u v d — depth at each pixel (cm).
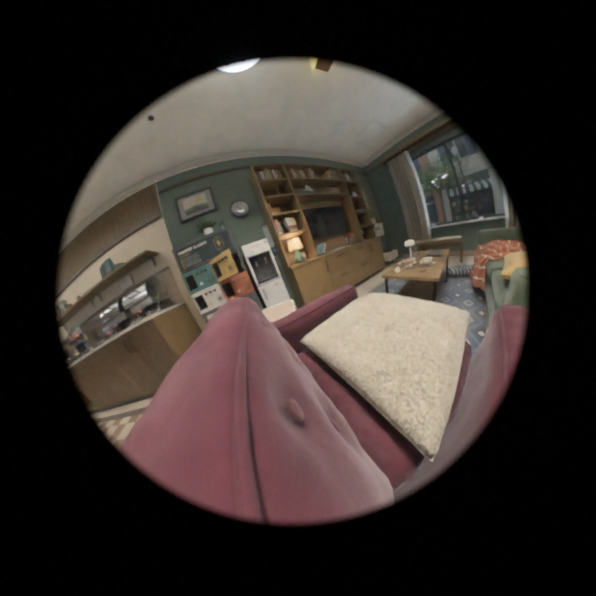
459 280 80.7
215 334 11.8
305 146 136.9
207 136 71.5
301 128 99.3
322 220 177.6
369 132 106.0
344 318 37.1
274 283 138.9
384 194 211.1
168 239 111.0
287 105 61.8
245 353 10.0
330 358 28.8
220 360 7.7
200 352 8.6
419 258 92.4
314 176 148.4
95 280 65.8
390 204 212.4
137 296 73.5
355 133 111.5
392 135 104.3
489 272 29.6
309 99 56.0
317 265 154.6
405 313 25.3
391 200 205.0
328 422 9.1
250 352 11.1
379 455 9.7
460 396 9.7
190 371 6.1
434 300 57.5
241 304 24.9
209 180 115.6
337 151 157.4
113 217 66.5
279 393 9.6
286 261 151.0
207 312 118.2
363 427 15.5
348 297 58.1
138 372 63.0
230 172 123.5
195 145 75.0
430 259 66.9
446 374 10.5
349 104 60.3
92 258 58.6
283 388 10.8
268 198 129.6
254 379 7.6
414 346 17.0
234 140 92.7
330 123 93.2
